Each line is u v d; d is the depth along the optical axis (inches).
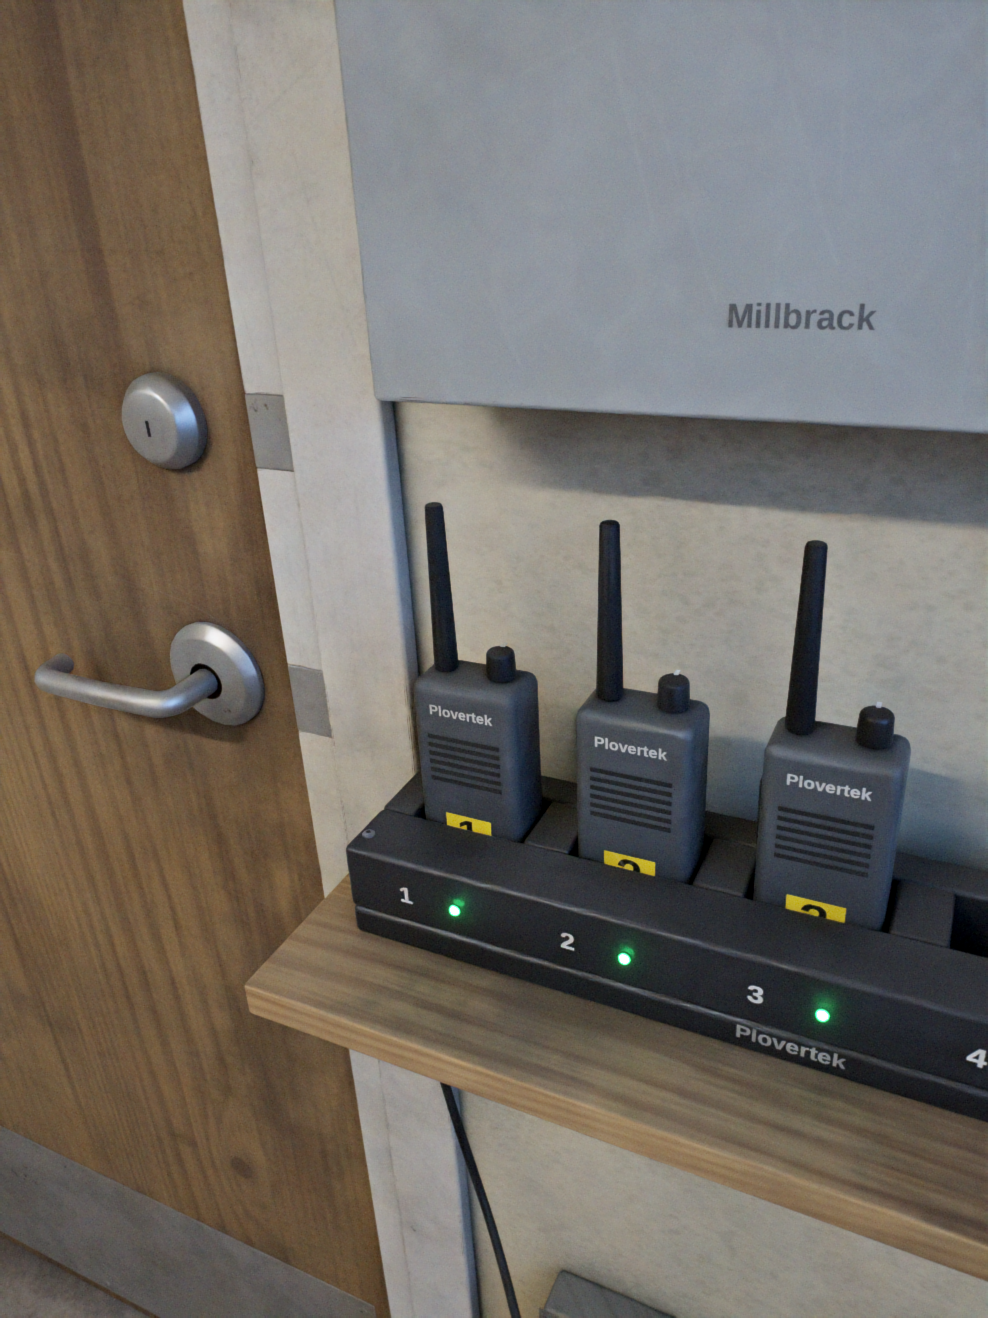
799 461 18.94
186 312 23.61
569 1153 30.49
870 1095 17.08
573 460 20.92
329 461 22.84
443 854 20.02
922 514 18.38
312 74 19.23
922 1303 26.72
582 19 14.28
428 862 19.81
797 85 13.49
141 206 22.91
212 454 25.07
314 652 25.73
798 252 14.33
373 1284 39.03
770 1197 16.18
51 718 32.65
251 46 19.52
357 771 26.64
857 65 13.11
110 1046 40.18
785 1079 17.46
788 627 20.41
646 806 18.69
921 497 18.27
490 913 19.36
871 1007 16.43
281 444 23.42
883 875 17.21
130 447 26.17
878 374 14.54
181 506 26.26
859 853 17.17
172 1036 37.76
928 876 18.69
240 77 19.89
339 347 21.48
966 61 12.60
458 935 20.12
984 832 20.43
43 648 31.29
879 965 16.74
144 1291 48.96
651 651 22.02
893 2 12.67
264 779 29.36
